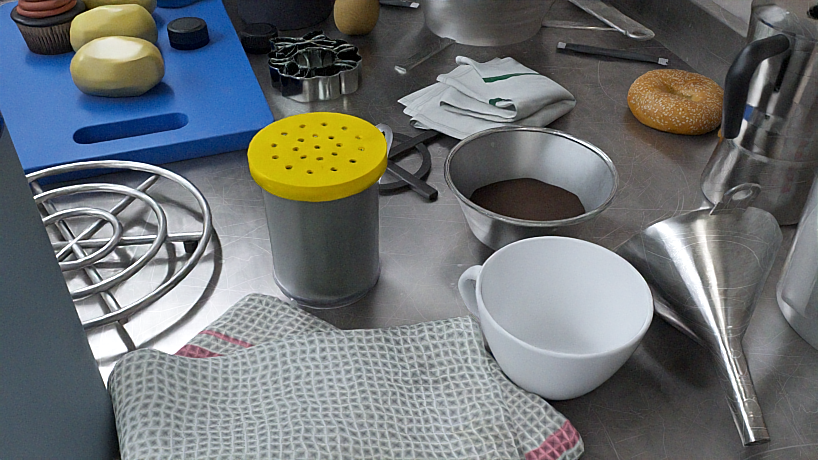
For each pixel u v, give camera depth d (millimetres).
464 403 411
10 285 286
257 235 549
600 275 452
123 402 371
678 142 654
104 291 482
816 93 498
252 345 444
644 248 435
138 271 495
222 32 773
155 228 554
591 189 553
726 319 426
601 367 390
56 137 615
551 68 759
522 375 409
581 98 712
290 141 459
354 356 419
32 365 308
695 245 422
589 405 434
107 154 597
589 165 558
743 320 429
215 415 375
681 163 629
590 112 692
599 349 450
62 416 332
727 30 704
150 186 578
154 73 658
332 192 427
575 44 789
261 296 473
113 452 377
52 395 323
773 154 532
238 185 597
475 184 573
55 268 317
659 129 663
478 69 706
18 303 292
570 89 726
